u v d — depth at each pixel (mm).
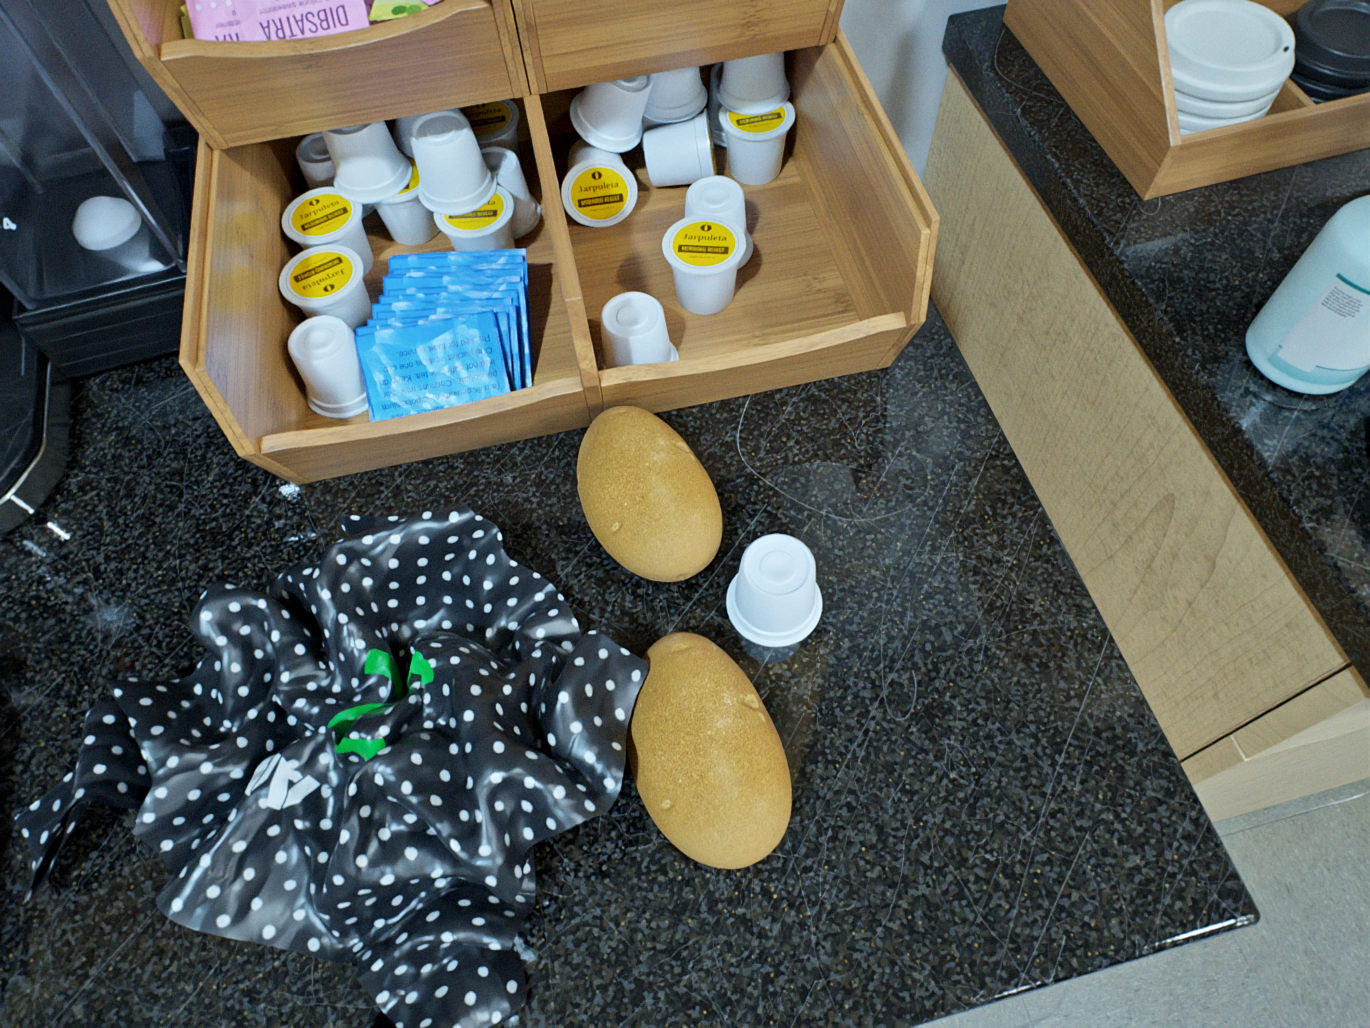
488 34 454
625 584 489
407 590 459
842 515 505
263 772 394
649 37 482
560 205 461
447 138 537
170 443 550
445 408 480
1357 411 525
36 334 533
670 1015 386
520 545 504
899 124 824
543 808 359
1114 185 628
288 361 536
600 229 617
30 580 506
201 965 403
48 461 523
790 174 637
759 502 511
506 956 394
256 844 384
